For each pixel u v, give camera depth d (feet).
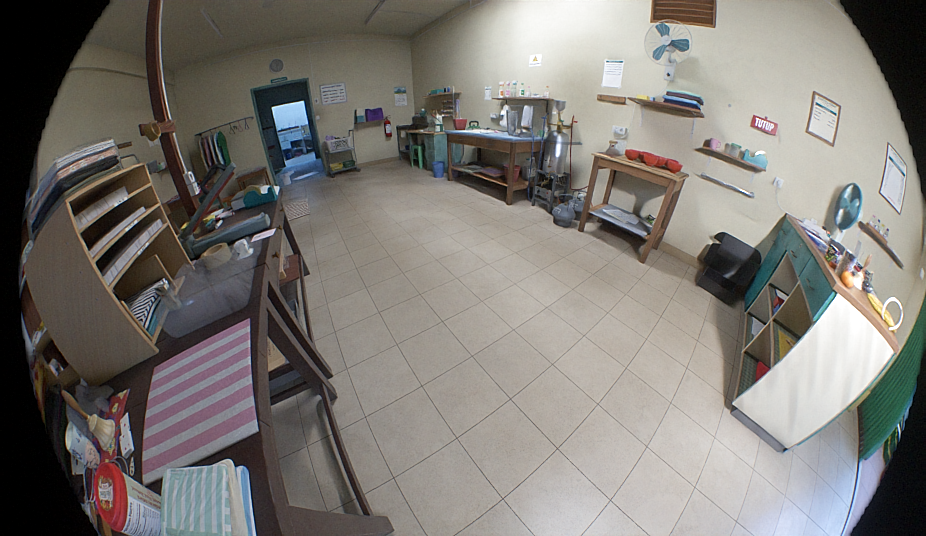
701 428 2.596
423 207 9.382
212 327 1.332
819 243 1.859
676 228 6.363
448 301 5.064
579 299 5.114
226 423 0.819
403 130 15.809
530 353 4.019
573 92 7.283
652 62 4.779
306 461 2.405
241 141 10.697
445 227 7.890
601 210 7.351
